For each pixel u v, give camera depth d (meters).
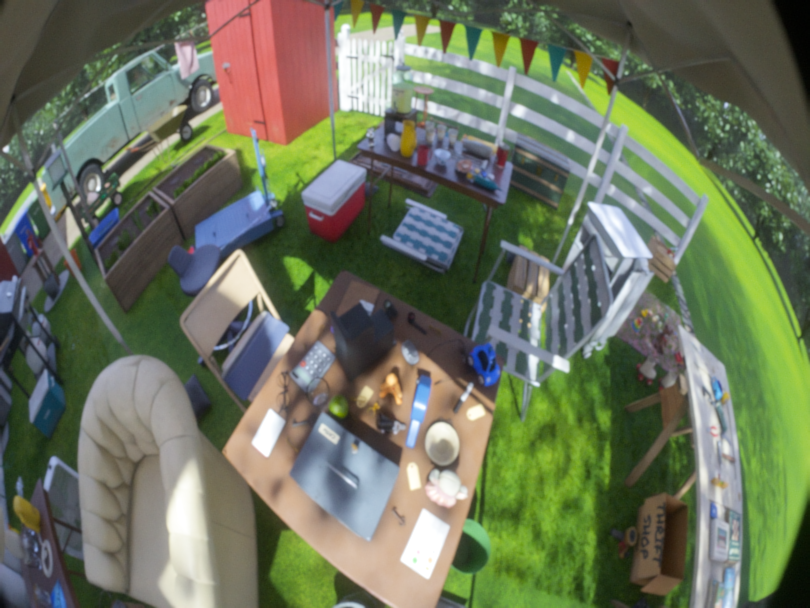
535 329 1.534
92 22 0.407
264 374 1.281
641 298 2.290
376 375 1.022
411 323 1.150
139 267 2.015
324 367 1.011
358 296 1.223
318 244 2.493
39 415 0.906
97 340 1.704
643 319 2.133
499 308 1.615
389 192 2.740
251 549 1.101
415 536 0.719
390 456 0.859
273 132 3.696
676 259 2.616
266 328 1.429
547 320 1.486
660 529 0.854
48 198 2.783
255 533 1.198
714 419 0.745
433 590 0.627
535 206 3.079
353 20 1.825
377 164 3.356
